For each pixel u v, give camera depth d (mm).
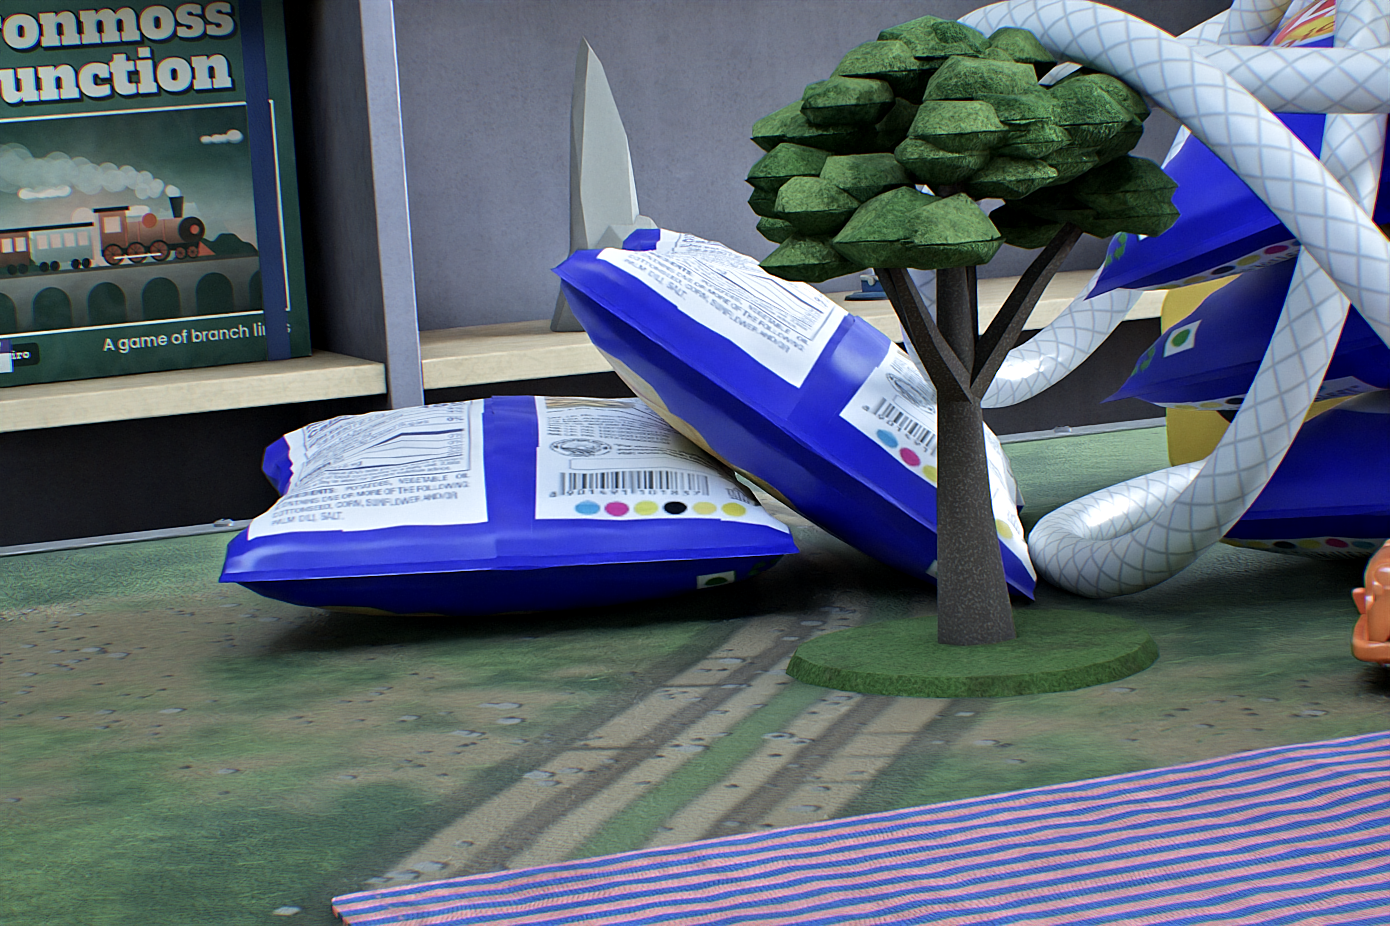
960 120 538
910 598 670
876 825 451
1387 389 672
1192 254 623
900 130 588
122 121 2212
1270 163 542
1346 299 587
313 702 594
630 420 708
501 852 456
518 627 669
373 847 465
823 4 2614
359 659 642
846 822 454
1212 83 551
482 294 2530
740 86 2594
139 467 2443
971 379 580
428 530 653
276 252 2265
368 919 416
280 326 2270
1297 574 663
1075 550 648
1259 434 592
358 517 655
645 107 2566
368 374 2148
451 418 707
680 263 668
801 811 469
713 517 657
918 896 408
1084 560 641
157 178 2226
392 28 2130
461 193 2517
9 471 2407
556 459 676
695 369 640
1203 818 439
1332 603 622
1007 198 550
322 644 665
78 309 2210
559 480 666
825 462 649
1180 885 403
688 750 522
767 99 2603
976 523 582
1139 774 472
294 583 648
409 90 2495
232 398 2116
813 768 500
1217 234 625
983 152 544
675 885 423
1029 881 411
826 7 2615
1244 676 551
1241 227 621
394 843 467
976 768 490
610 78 2553
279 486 740
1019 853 427
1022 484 861
